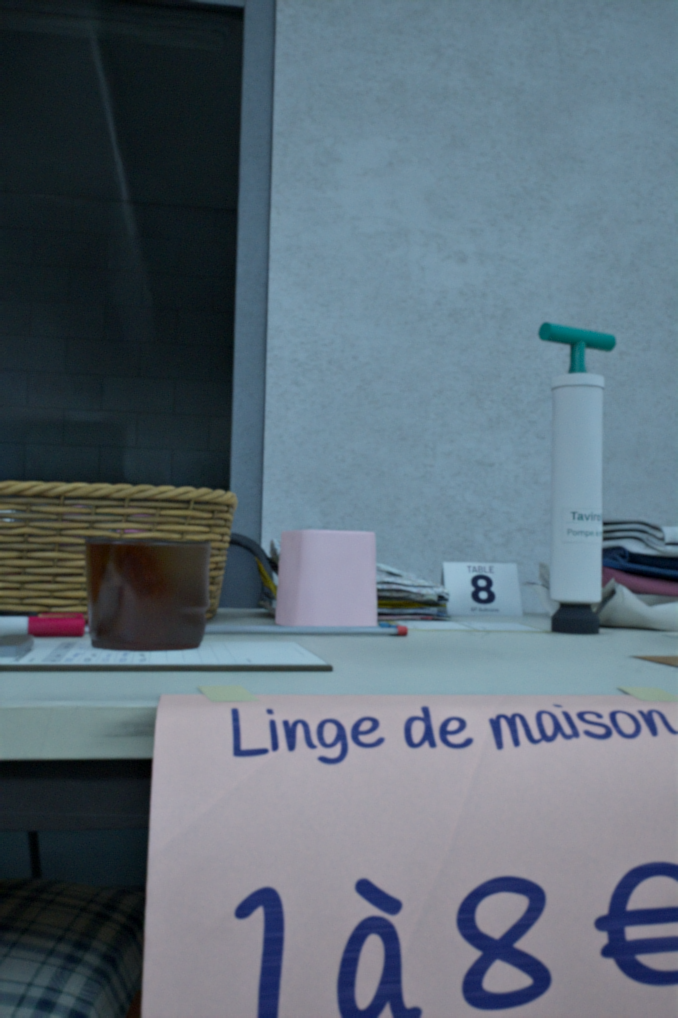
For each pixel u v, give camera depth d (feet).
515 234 6.753
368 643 2.533
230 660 1.924
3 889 2.600
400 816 1.311
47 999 2.068
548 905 1.301
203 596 2.131
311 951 1.239
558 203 6.815
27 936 2.312
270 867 1.260
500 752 1.383
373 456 6.513
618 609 3.312
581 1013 1.274
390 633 2.777
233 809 1.281
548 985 1.275
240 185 6.484
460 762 1.364
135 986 2.387
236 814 1.279
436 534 6.553
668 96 6.990
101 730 1.401
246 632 2.696
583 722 1.447
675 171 6.968
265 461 6.398
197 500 2.941
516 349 6.710
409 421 6.565
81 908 2.543
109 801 1.467
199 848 1.255
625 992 1.289
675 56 7.015
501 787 1.351
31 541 2.880
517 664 2.103
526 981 1.272
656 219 6.925
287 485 6.412
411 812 1.315
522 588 6.628
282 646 2.248
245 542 5.824
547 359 6.742
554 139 6.835
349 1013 1.229
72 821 1.457
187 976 1.209
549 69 6.857
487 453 6.639
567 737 1.418
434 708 1.450
